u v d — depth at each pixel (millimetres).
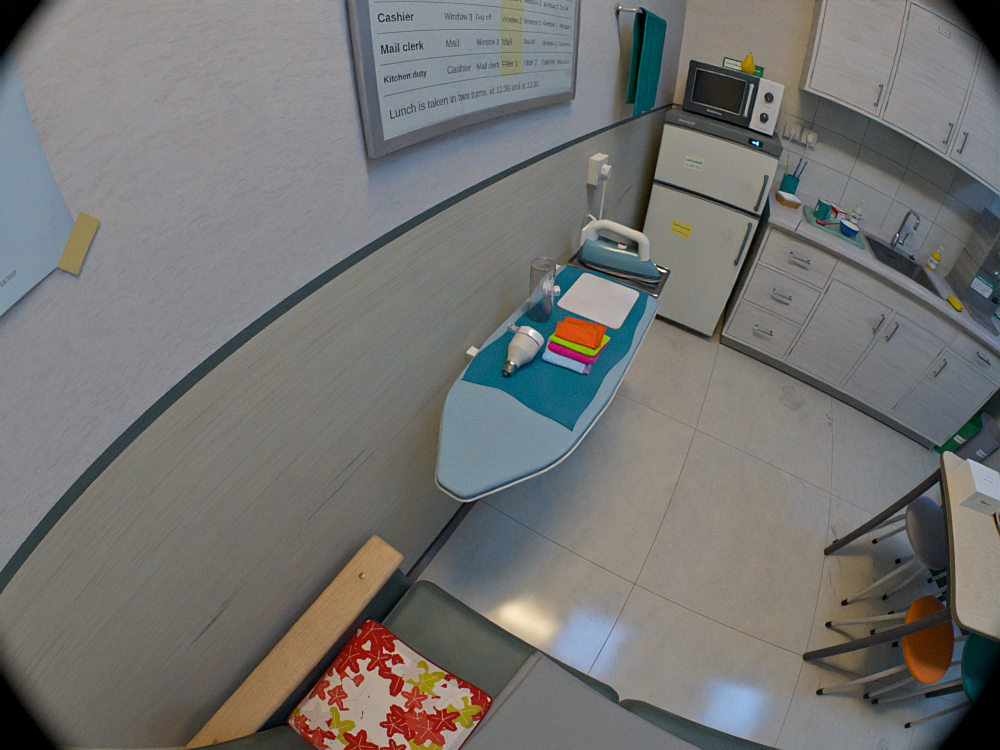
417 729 547
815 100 1288
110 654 284
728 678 925
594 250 1083
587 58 796
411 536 1077
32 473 195
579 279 1050
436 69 450
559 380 803
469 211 694
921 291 1089
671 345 2059
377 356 644
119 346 267
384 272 575
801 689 827
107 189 204
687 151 1482
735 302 1845
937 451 1413
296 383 506
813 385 1817
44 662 180
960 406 1156
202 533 424
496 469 664
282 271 417
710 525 1345
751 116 1316
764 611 1072
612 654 1045
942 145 809
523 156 765
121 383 278
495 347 870
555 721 614
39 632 184
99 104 162
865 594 1011
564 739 583
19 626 159
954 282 1143
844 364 1579
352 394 624
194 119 245
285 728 530
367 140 427
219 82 245
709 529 1334
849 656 855
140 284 268
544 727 606
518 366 804
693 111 1444
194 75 221
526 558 1302
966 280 1035
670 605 1145
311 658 594
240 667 561
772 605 1081
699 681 938
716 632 1051
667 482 1493
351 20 313
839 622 911
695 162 1494
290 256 418
